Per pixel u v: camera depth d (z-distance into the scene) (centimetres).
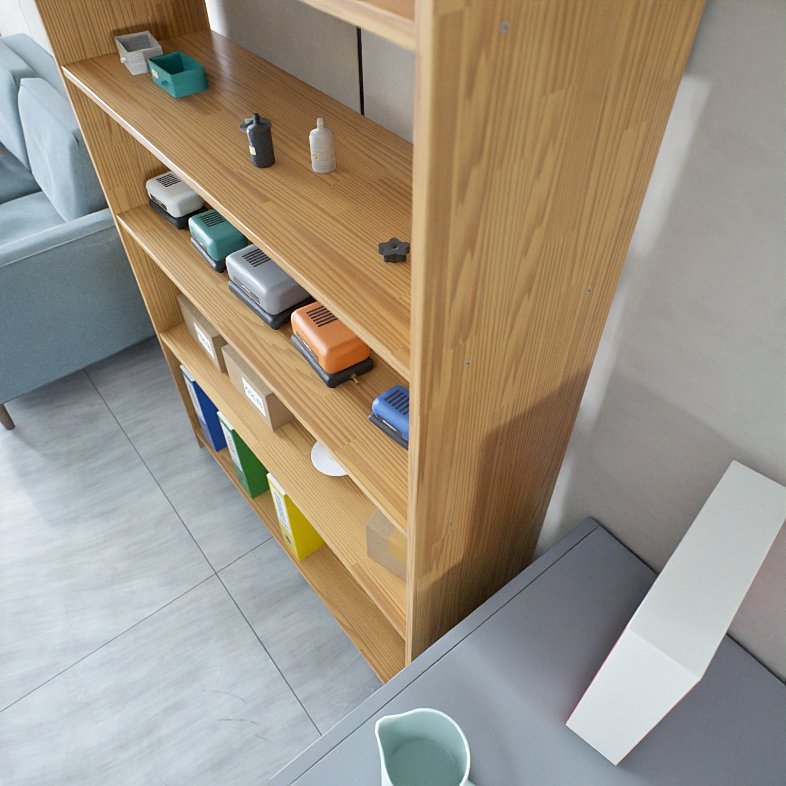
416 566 91.8
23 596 173.8
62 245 185.1
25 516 191.0
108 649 163.8
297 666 160.4
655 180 70.1
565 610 96.2
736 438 77.6
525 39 45.5
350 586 165.1
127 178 141.7
